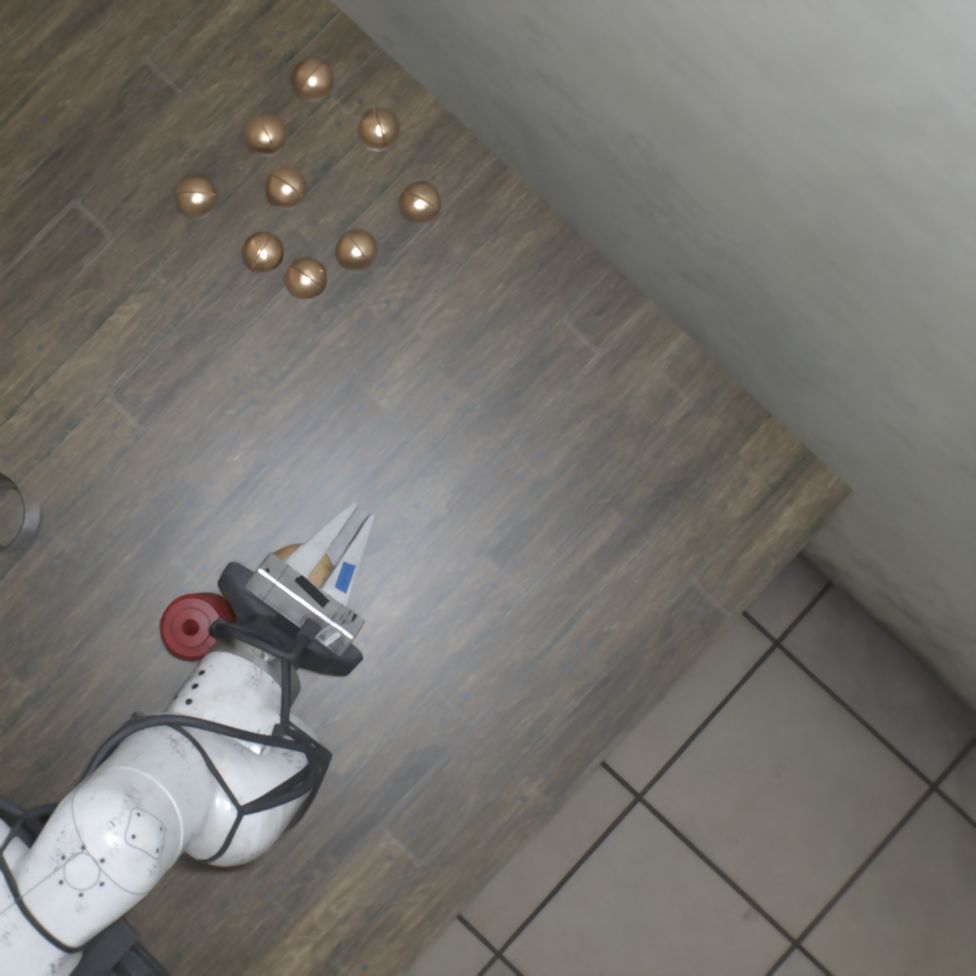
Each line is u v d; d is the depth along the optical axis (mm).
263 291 1501
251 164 1513
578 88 1493
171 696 1463
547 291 1500
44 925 962
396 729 1459
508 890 2265
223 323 1498
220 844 1068
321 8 1529
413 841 1449
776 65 1160
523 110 1661
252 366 1494
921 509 1730
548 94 1566
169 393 1491
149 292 1501
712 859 2268
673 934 2258
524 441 1486
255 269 1488
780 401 1799
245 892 1445
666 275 1744
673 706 2290
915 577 1960
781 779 2279
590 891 2264
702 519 1478
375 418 1488
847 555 2119
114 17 1528
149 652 1467
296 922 1442
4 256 1505
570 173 1710
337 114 1518
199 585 1473
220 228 1507
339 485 1482
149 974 1399
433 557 1475
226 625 1194
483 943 2258
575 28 1384
